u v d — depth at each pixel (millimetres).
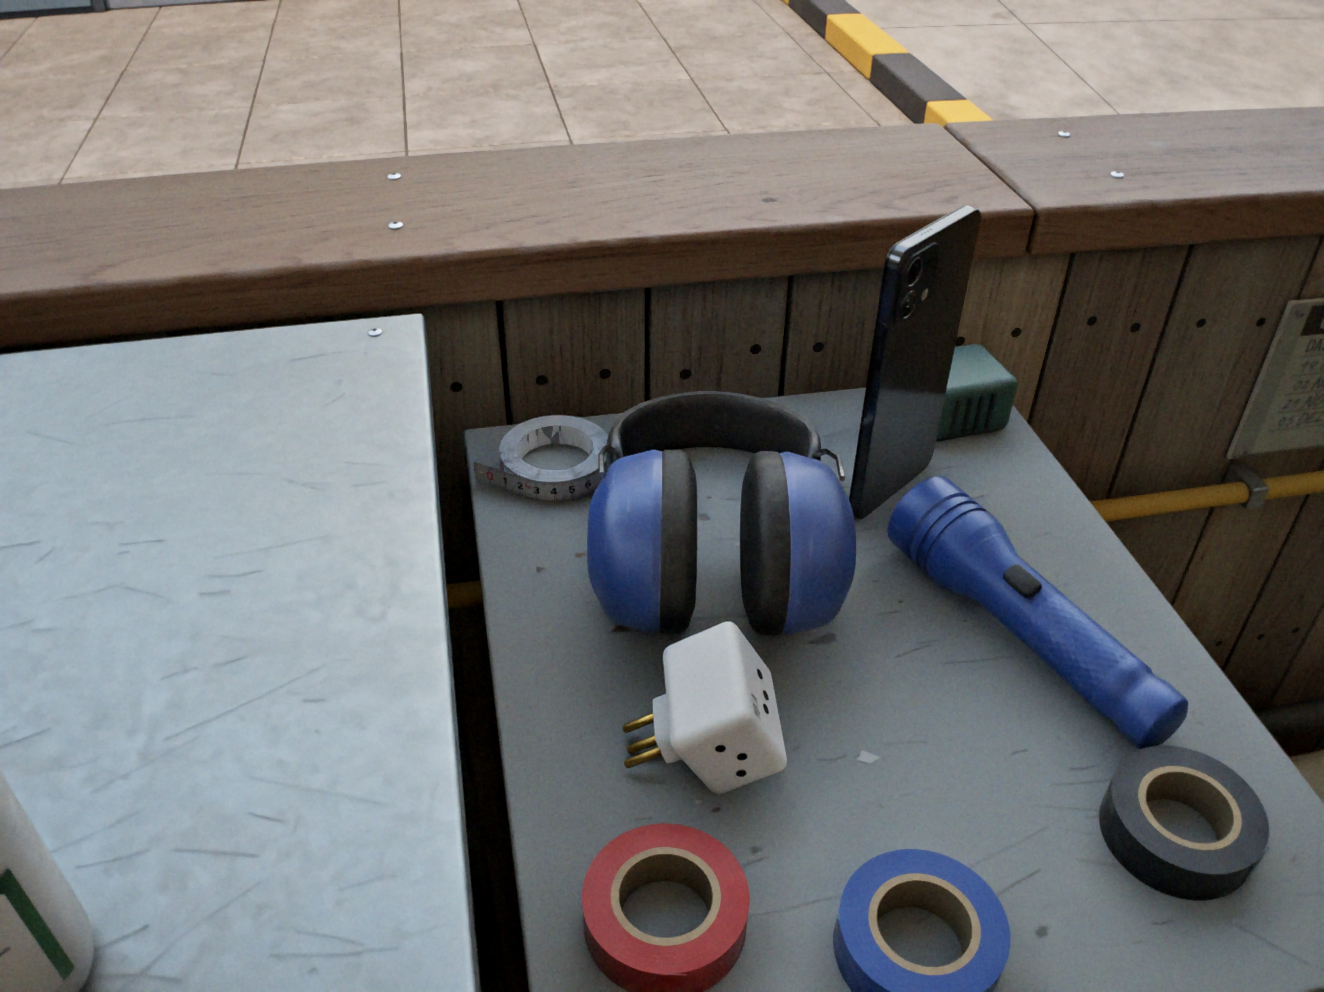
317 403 544
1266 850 420
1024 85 4563
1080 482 879
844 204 688
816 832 447
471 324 680
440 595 440
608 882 407
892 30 4911
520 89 3798
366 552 459
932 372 585
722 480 628
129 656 411
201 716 389
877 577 567
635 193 696
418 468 504
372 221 661
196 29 4357
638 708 497
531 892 424
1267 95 4623
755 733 432
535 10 4575
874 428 561
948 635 535
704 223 663
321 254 626
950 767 474
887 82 3752
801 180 717
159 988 311
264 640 419
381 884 339
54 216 665
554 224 660
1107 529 599
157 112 3612
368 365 572
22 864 275
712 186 707
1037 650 508
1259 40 5056
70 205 677
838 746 482
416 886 339
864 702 502
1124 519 917
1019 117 4349
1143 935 412
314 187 699
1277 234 739
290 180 708
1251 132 808
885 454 586
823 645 529
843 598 497
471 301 650
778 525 481
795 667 518
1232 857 417
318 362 573
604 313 694
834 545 483
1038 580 512
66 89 3800
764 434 632
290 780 369
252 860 344
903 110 3653
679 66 4015
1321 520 975
